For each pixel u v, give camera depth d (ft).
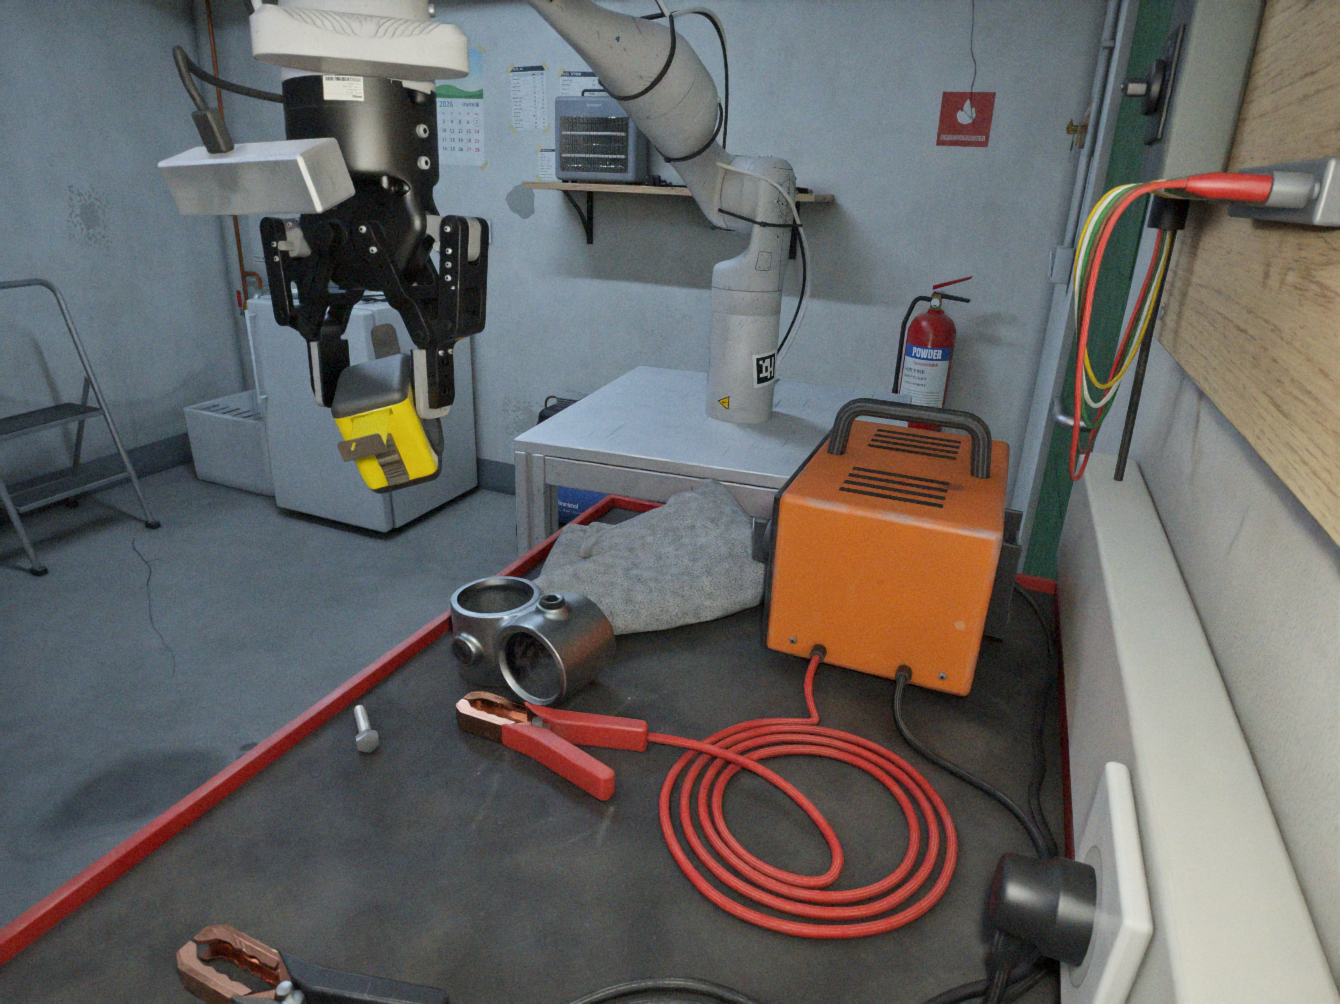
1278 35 1.238
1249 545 1.168
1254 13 1.347
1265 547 1.103
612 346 9.940
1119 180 4.267
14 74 8.949
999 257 7.936
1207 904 0.772
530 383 10.587
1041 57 7.241
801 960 1.197
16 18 8.847
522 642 1.810
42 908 1.174
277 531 9.881
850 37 7.801
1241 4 1.350
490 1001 1.116
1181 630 1.278
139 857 1.314
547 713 1.642
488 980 1.146
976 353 8.319
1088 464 2.063
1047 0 7.076
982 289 8.095
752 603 2.133
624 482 3.100
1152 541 1.611
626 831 1.429
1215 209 1.487
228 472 11.074
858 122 8.030
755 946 1.218
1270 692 0.991
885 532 1.722
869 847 1.413
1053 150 7.451
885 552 1.737
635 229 9.325
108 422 9.451
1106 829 0.939
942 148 7.813
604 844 1.398
